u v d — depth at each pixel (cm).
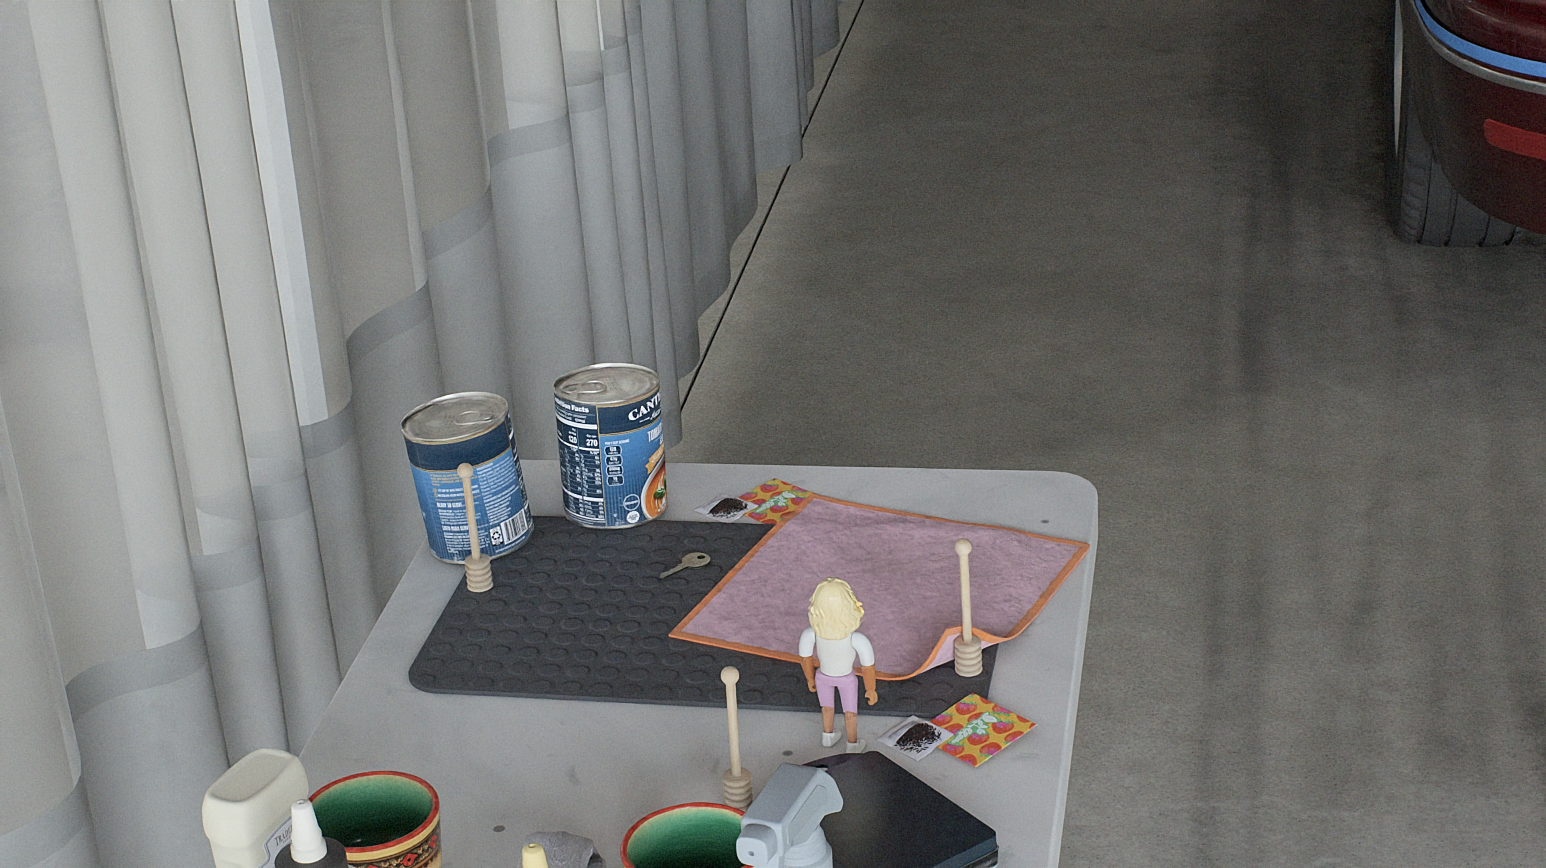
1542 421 389.3
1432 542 359.2
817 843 140.1
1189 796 309.3
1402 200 429.3
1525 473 375.2
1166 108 518.3
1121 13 573.5
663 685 196.7
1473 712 321.4
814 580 209.0
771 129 476.7
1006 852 176.1
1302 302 432.3
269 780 162.9
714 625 203.7
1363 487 374.4
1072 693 193.5
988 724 189.0
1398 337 418.1
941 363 419.7
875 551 212.6
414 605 210.5
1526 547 356.5
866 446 395.3
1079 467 385.1
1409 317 424.6
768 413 407.3
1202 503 373.1
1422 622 340.9
